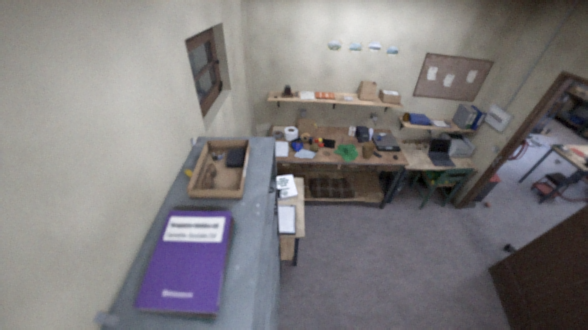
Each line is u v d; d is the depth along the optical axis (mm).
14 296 286
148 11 601
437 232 2605
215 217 651
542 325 1454
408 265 2294
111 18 467
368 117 2701
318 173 3219
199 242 585
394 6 1835
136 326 454
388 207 2938
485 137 2395
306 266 2328
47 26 327
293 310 1973
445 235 2566
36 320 315
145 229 650
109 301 482
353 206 2962
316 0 1846
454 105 2504
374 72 2302
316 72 2340
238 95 1849
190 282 499
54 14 336
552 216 2721
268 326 936
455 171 2377
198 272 520
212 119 1290
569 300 1314
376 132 2737
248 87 2244
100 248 468
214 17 1152
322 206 2966
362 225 2728
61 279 366
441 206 2925
